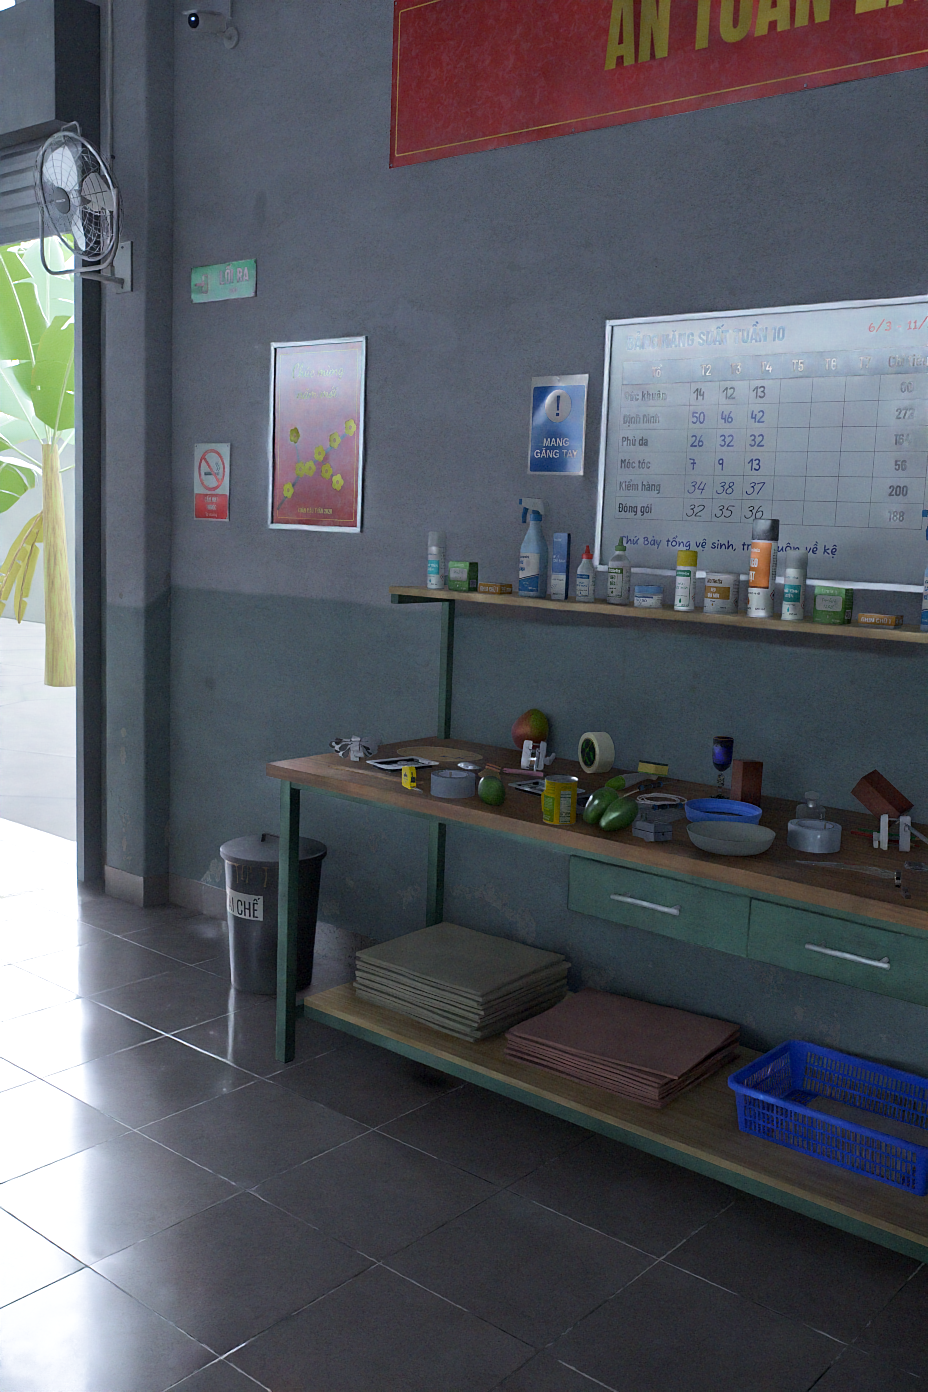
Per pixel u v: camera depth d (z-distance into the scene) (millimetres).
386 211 4133
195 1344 2456
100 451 5209
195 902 5058
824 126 3194
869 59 3105
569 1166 3181
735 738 3491
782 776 3411
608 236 3615
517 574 3917
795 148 3246
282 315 4477
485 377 3933
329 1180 3072
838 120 3170
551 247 3740
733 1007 3563
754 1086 3085
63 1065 3641
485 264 3898
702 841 2791
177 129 4751
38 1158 3124
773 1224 2951
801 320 3266
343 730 4454
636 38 3502
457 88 3904
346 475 4334
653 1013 3489
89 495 5195
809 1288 2709
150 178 4715
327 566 4438
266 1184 3043
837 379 3219
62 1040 3809
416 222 4057
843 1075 3166
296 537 4524
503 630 3969
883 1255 2842
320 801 4557
